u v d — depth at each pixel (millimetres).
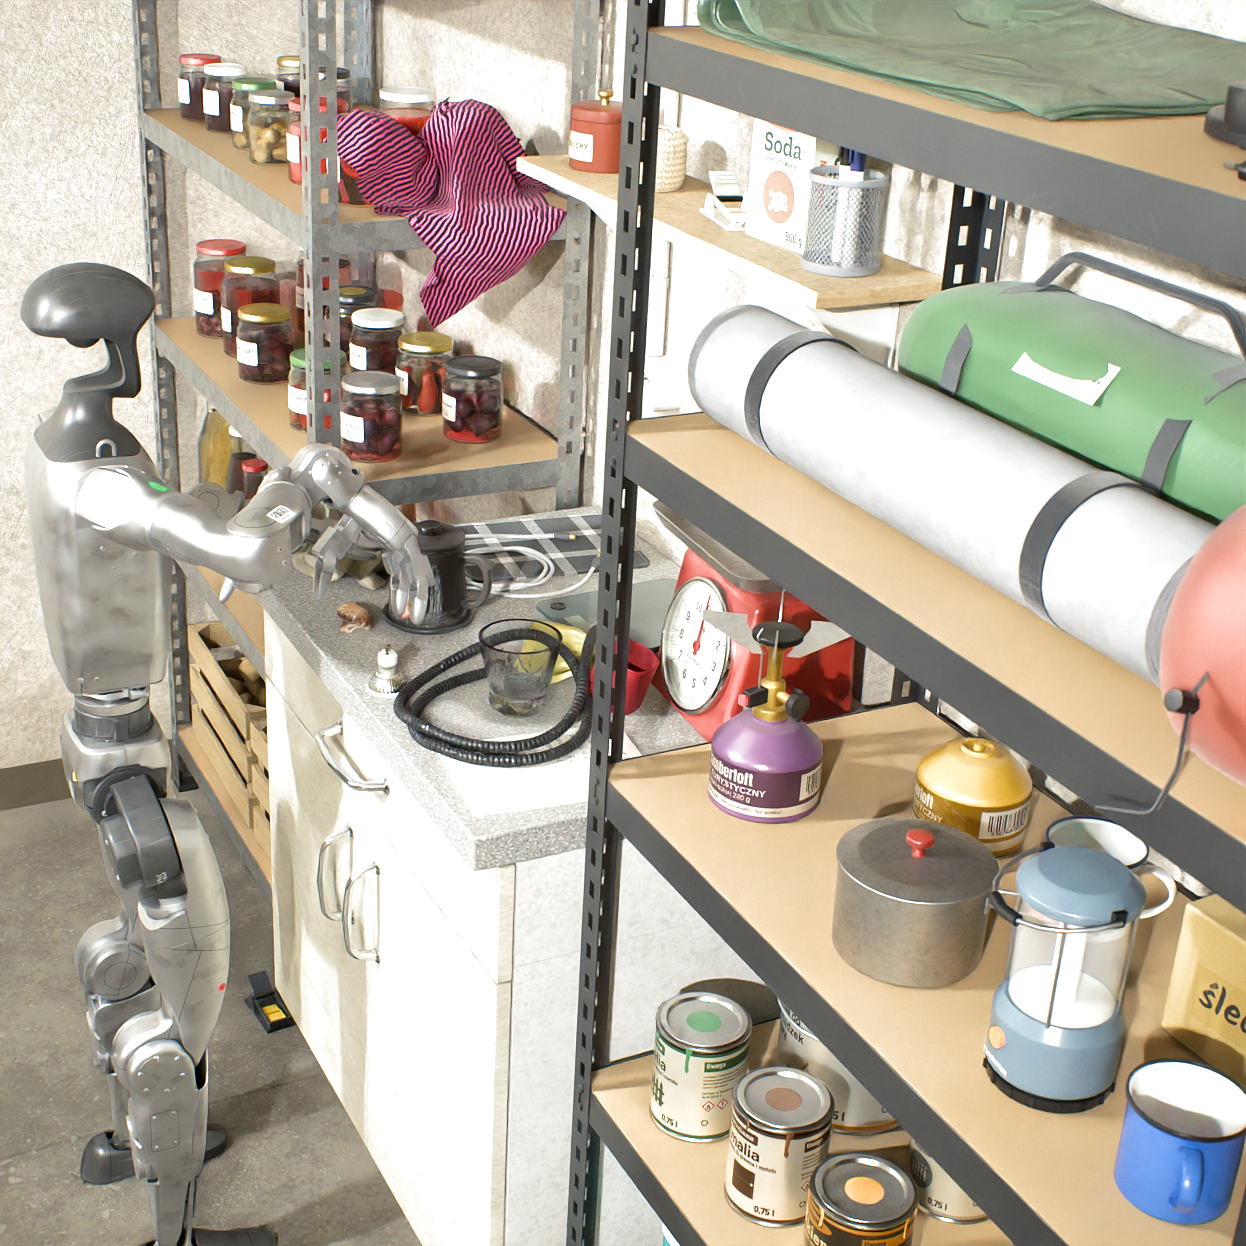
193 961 2241
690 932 2047
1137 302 1684
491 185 2558
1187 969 1470
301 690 2441
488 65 2863
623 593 1800
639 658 2133
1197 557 1107
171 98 3153
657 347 2480
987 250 1816
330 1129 2744
